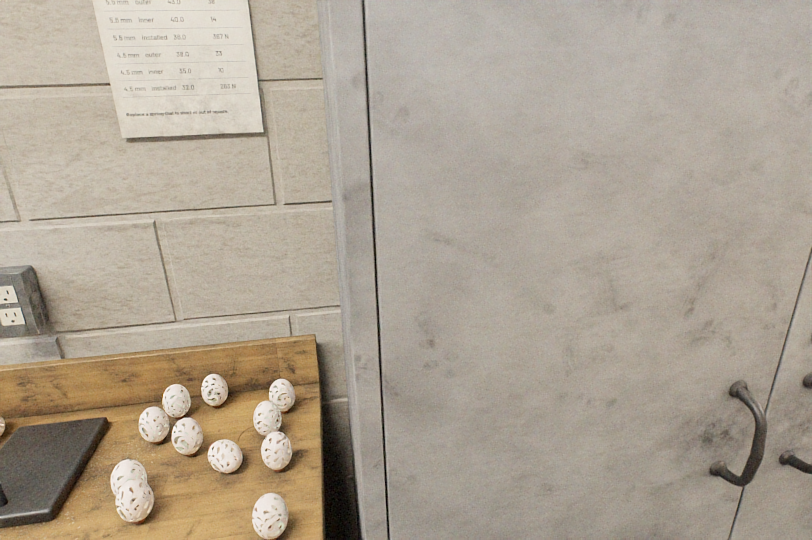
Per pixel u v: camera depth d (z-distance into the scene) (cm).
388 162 39.6
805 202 47.5
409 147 39.5
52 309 87.1
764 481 60.8
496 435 51.3
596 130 41.5
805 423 58.4
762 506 62.5
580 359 49.6
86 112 77.3
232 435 83.3
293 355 93.6
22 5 71.2
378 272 42.8
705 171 44.5
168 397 84.5
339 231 54.9
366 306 43.7
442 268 43.6
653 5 38.7
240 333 94.5
